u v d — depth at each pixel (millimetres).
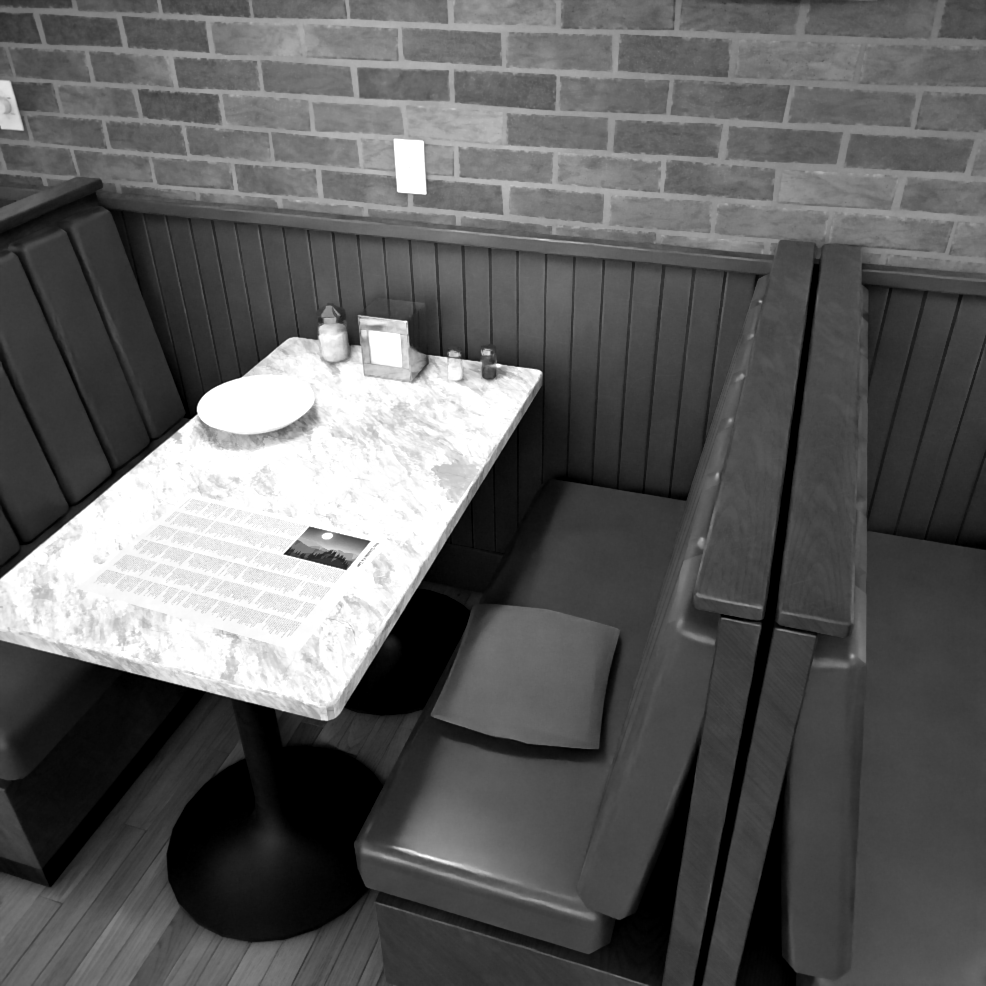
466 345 2264
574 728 1603
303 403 1994
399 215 2151
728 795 1129
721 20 1737
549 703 1628
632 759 1174
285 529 1671
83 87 2228
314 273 2289
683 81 1812
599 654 1749
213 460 1868
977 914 1362
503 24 1860
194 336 2511
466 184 2061
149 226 2366
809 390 1347
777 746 1060
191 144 2218
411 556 1602
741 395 1346
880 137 1759
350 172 2133
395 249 2184
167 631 1454
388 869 1464
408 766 1595
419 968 1590
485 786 1559
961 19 1623
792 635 970
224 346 2498
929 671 1763
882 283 1863
